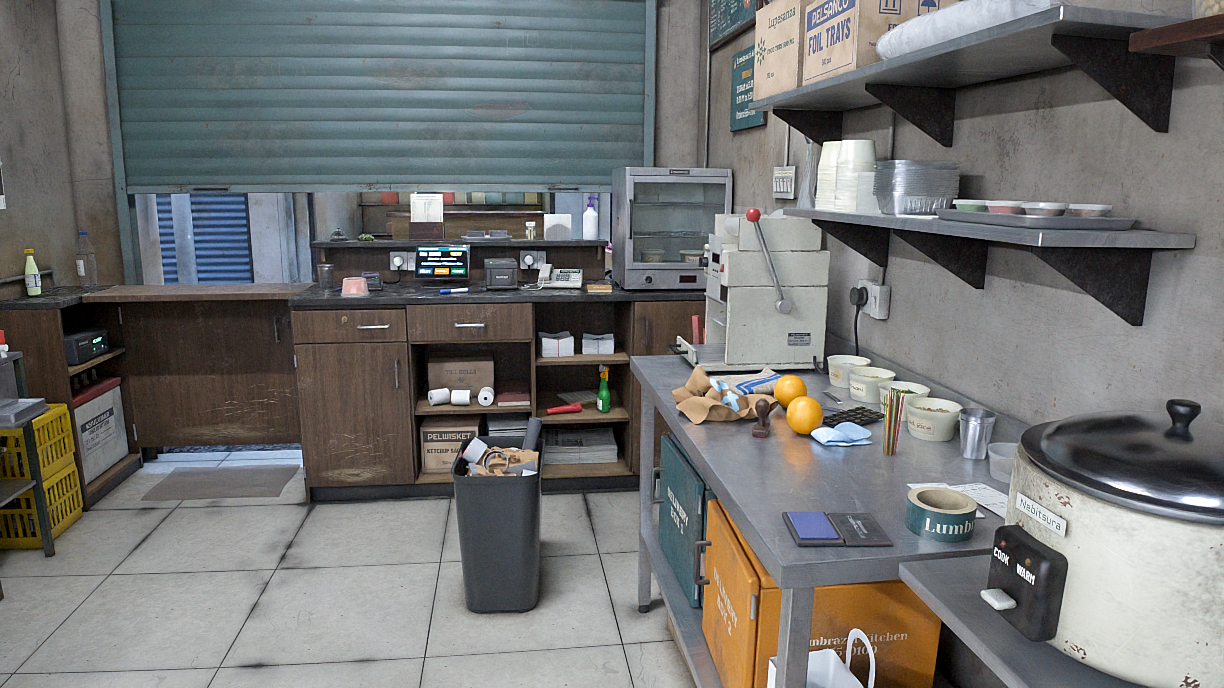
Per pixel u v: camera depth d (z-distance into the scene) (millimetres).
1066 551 763
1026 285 1446
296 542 2949
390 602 2537
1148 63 1075
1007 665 800
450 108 3689
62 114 3466
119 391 3561
